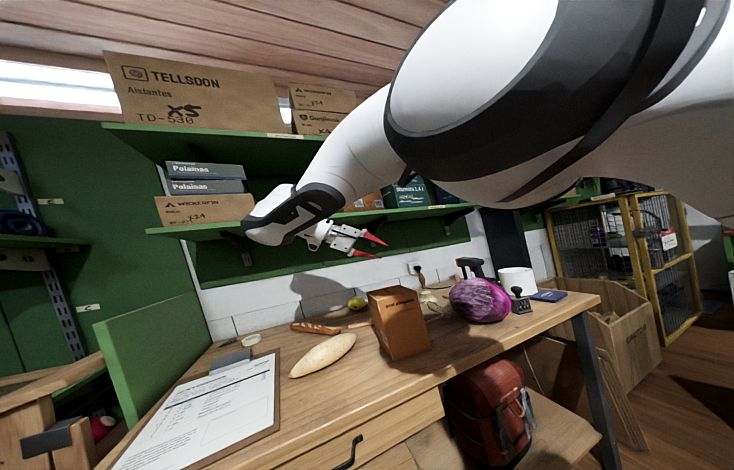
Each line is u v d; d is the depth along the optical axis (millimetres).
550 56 64
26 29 571
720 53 70
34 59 611
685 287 1358
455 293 558
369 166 221
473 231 1254
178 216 517
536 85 69
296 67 816
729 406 846
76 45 622
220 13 625
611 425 665
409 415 389
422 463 669
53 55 626
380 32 765
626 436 738
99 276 631
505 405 584
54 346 589
